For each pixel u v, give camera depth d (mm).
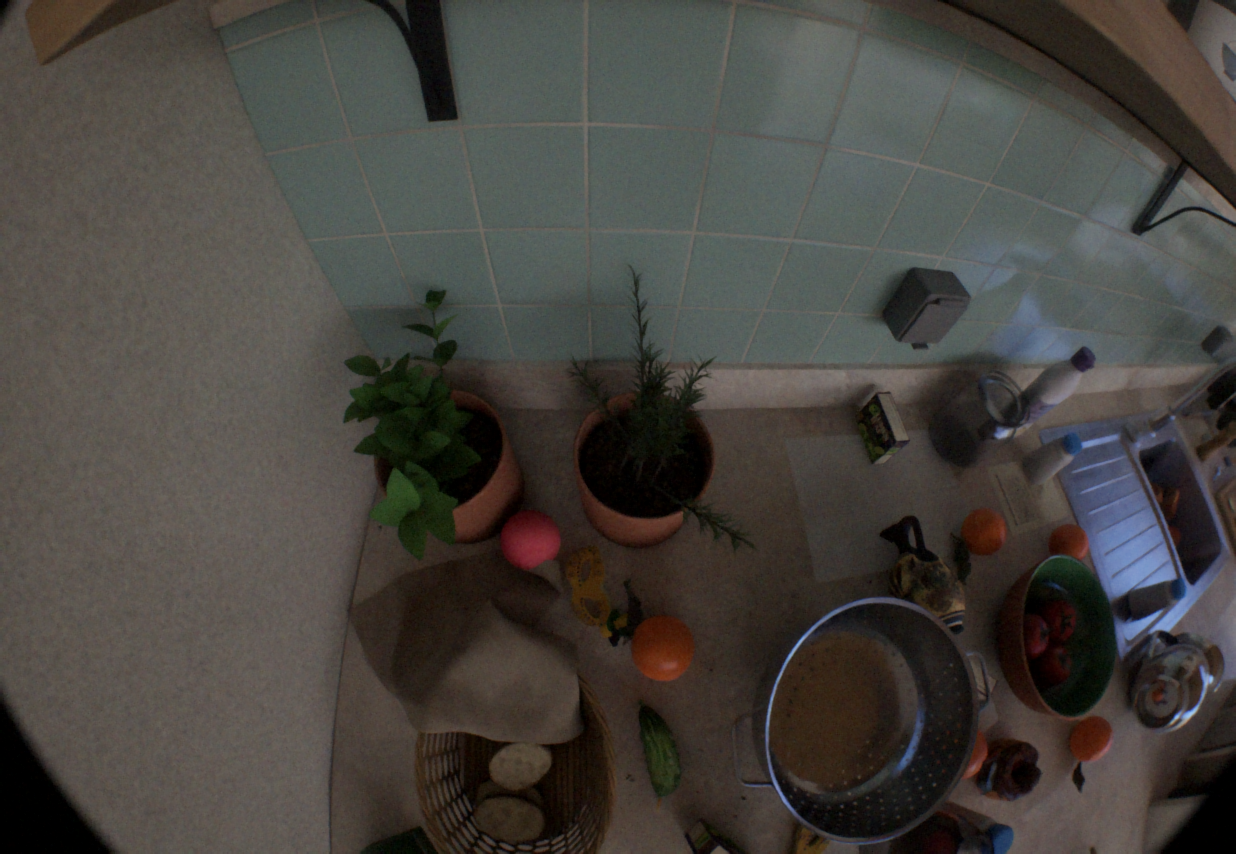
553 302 439
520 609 382
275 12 182
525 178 323
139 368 166
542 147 302
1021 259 393
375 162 295
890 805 234
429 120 266
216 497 228
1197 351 604
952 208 345
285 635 274
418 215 341
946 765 237
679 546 479
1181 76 57
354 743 293
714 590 446
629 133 297
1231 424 457
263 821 149
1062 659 308
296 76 224
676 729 346
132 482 153
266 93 227
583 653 394
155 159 159
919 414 622
